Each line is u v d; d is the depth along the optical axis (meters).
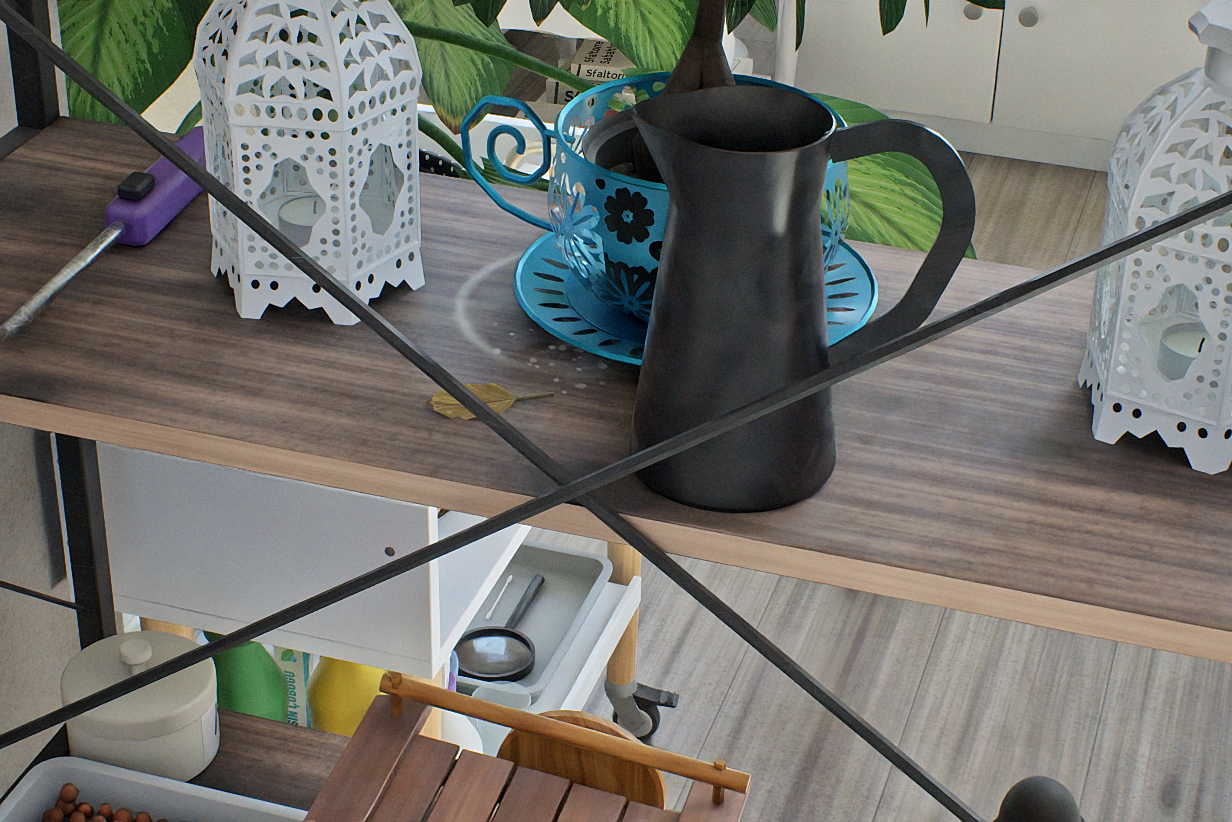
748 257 0.991
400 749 1.405
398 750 1.404
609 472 1.014
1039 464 1.084
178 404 1.115
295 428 1.098
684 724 2.416
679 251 1.006
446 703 1.415
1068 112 3.535
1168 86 1.061
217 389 1.128
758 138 1.035
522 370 1.151
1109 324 1.093
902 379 1.151
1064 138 3.632
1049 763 2.373
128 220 1.247
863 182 1.556
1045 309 1.219
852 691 2.470
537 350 1.169
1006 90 3.549
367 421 1.105
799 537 1.027
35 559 1.685
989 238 3.425
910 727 2.419
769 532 1.029
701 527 1.032
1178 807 2.318
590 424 1.107
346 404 1.118
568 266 1.250
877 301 1.222
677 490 1.044
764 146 1.036
